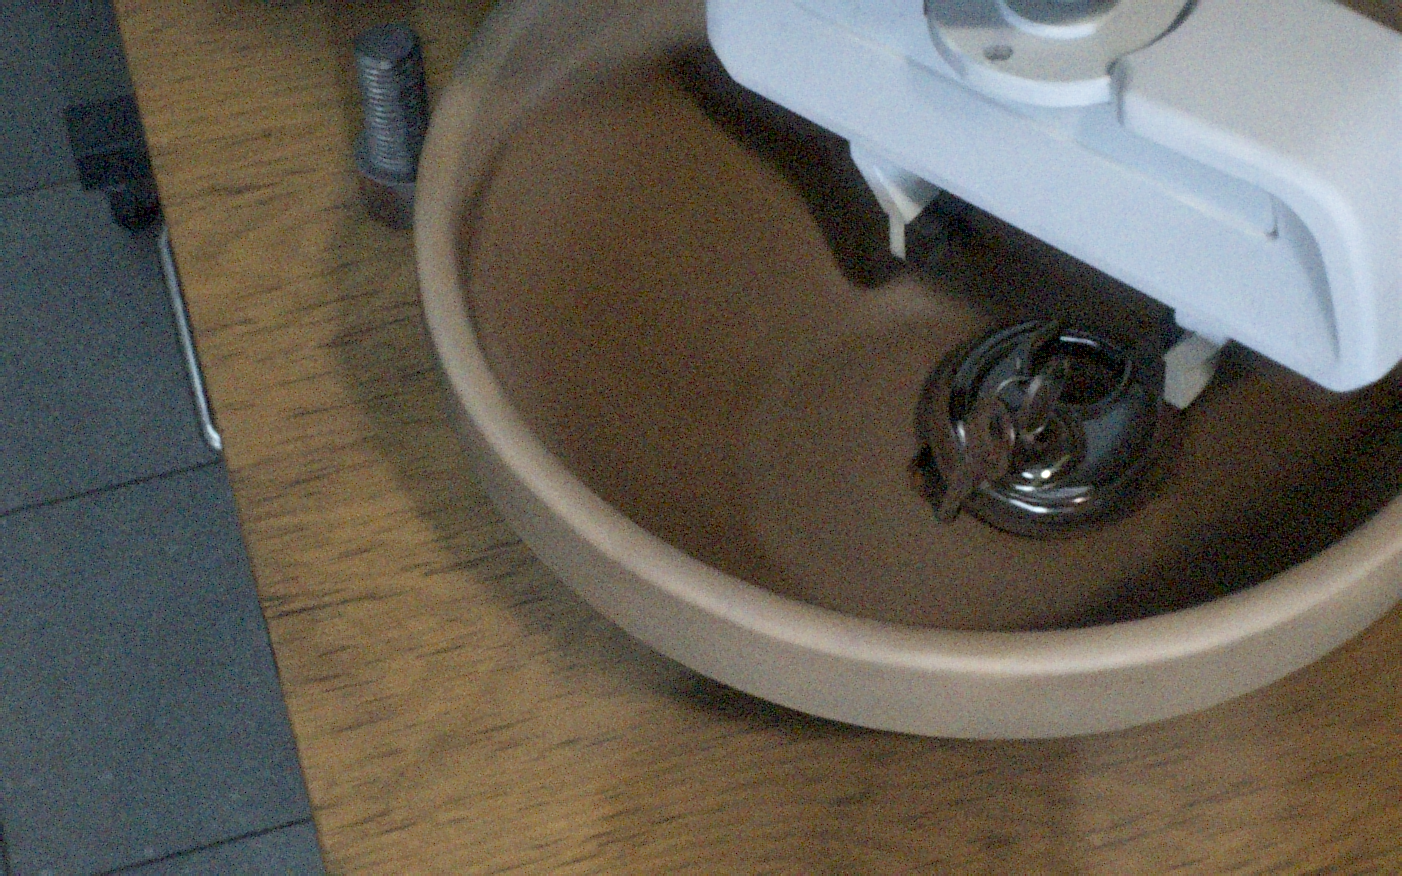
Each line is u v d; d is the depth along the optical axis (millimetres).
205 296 825
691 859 704
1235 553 721
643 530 612
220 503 1874
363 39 798
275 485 780
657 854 705
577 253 743
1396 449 683
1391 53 600
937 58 654
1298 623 602
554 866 703
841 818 711
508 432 629
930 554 751
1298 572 601
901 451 774
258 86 880
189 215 845
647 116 763
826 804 713
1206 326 660
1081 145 637
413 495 777
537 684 738
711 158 778
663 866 703
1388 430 695
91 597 1827
